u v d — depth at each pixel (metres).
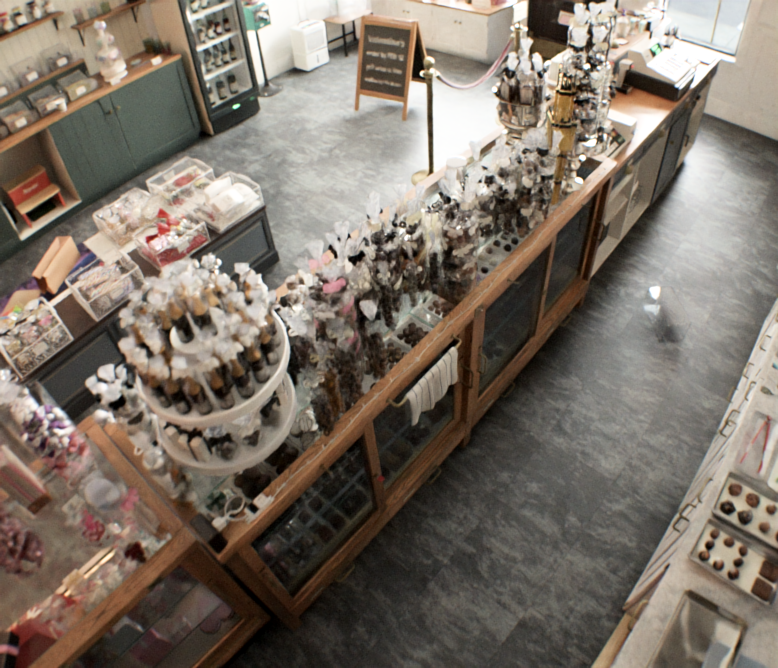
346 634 2.171
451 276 1.975
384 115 5.105
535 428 2.800
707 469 2.164
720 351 3.034
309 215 4.111
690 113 3.650
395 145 4.715
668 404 2.827
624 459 2.637
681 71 3.245
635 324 3.218
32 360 2.686
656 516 2.418
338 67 5.980
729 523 1.491
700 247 3.648
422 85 5.515
